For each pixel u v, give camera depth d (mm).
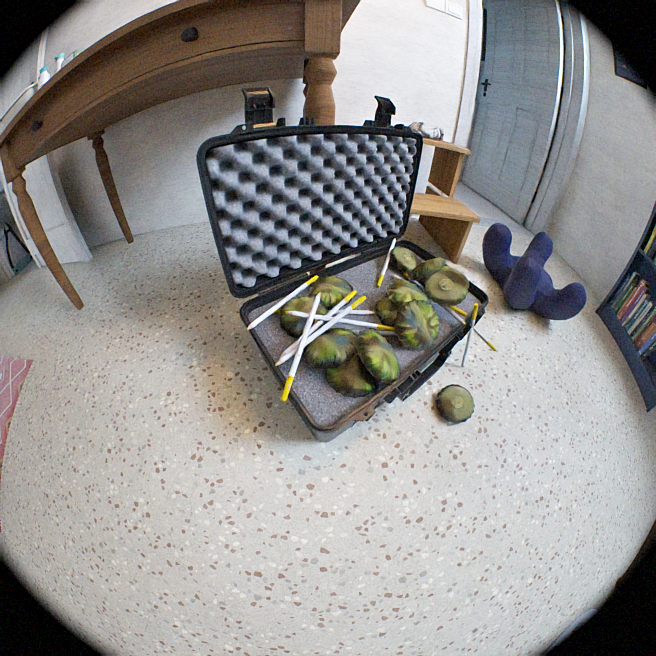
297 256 491
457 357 547
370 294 502
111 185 709
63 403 387
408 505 330
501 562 209
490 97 1076
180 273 758
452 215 669
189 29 155
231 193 330
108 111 314
